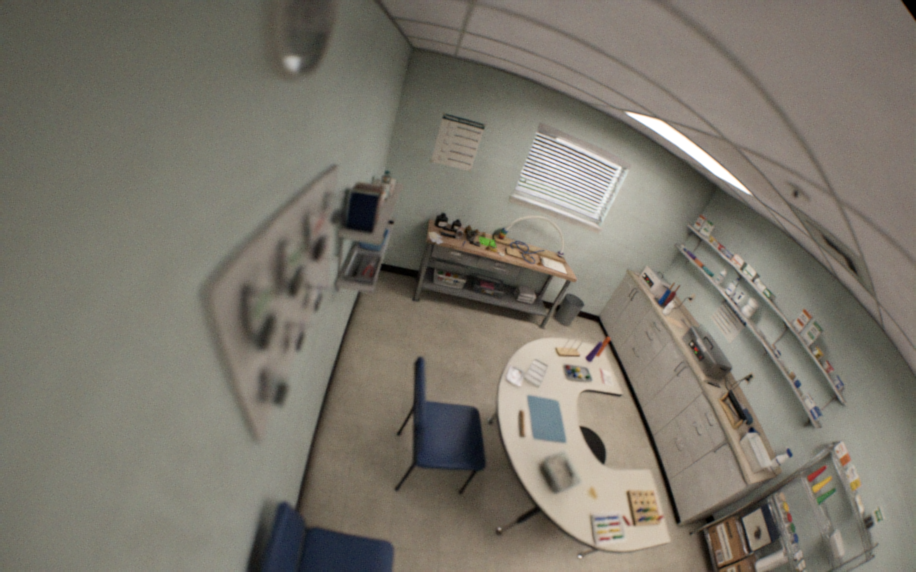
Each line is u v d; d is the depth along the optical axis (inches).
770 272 76.79
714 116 27.40
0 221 3.00
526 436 63.14
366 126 58.84
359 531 66.62
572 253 135.27
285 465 51.98
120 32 4.16
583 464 60.99
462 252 117.16
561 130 97.69
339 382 95.90
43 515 5.13
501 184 115.10
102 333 10.14
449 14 33.26
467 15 31.51
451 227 123.54
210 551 22.36
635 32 17.72
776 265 73.80
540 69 59.11
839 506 33.94
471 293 134.34
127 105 7.12
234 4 9.37
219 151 16.36
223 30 10.16
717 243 104.32
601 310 157.63
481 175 112.88
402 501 74.91
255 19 12.09
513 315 144.90
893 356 25.15
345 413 88.90
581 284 146.86
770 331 76.29
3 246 3.44
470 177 113.62
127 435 12.46
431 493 78.34
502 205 121.40
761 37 6.43
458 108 94.66
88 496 8.53
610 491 57.26
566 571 68.36
